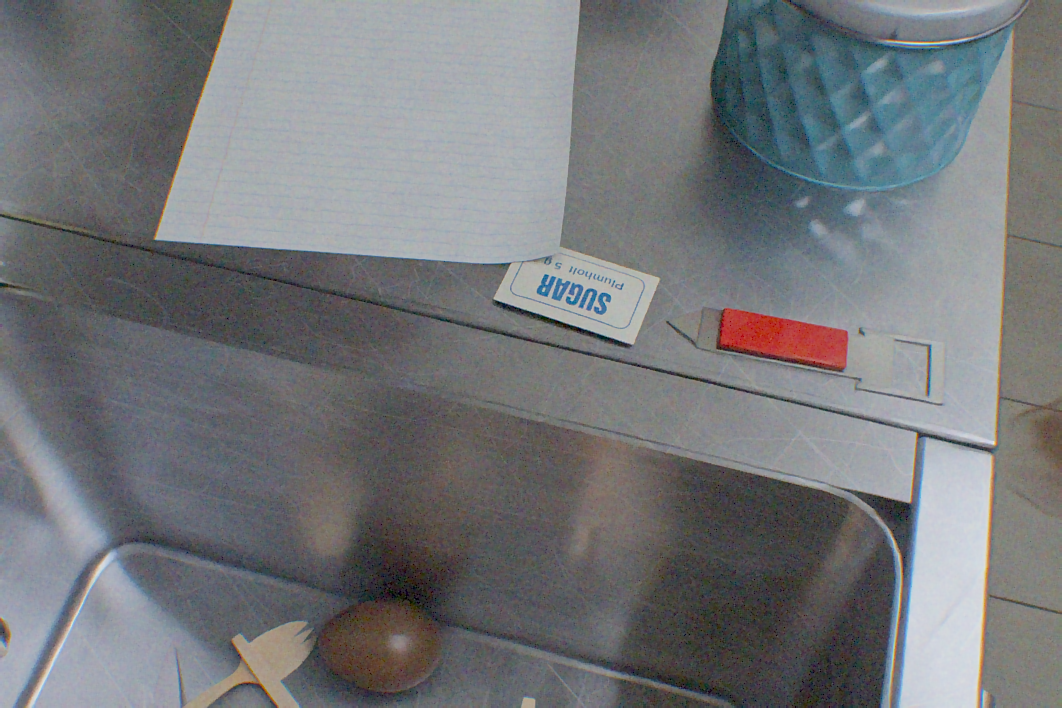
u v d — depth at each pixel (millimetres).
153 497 770
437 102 694
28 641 757
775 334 601
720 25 741
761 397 588
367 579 784
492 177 662
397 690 757
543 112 691
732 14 657
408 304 613
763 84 642
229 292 613
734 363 598
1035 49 2026
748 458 568
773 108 647
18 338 639
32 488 724
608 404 583
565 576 704
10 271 616
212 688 770
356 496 692
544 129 683
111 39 717
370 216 644
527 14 739
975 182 674
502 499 649
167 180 655
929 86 606
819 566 611
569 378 590
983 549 545
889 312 620
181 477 734
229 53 712
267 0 739
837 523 576
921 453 573
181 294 611
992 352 607
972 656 516
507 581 730
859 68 596
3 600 717
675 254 637
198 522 783
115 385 661
